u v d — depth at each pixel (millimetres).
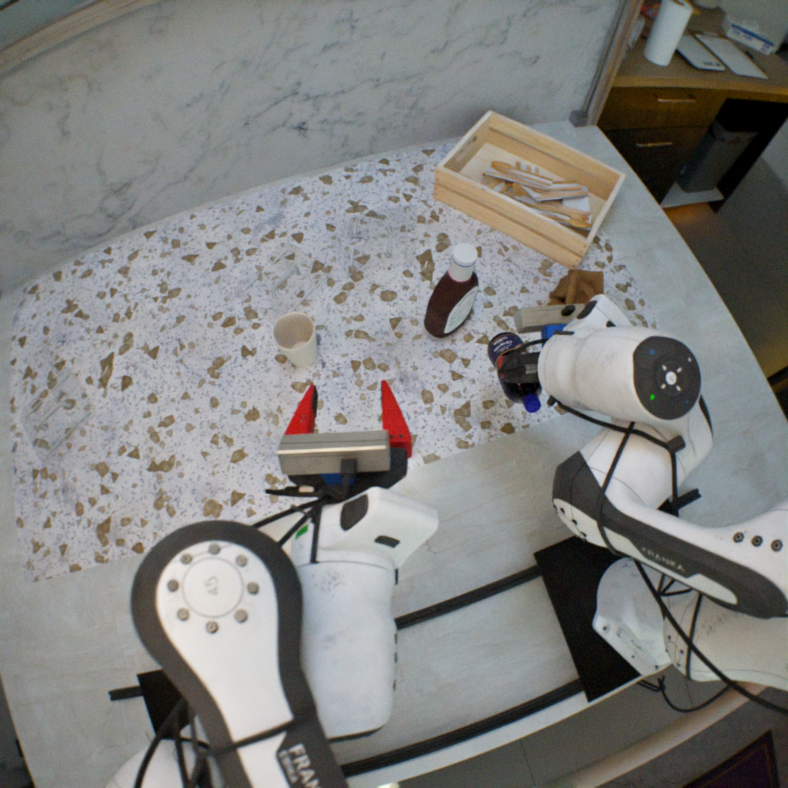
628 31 881
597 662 699
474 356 925
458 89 1004
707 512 809
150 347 939
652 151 1543
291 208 1063
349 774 643
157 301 979
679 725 1300
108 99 722
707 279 1000
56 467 845
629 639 686
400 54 871
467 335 941
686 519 806
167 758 359
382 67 891
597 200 1066
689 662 387
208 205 1077
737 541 266
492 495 832
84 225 973
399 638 746
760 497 815
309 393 485
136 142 841
